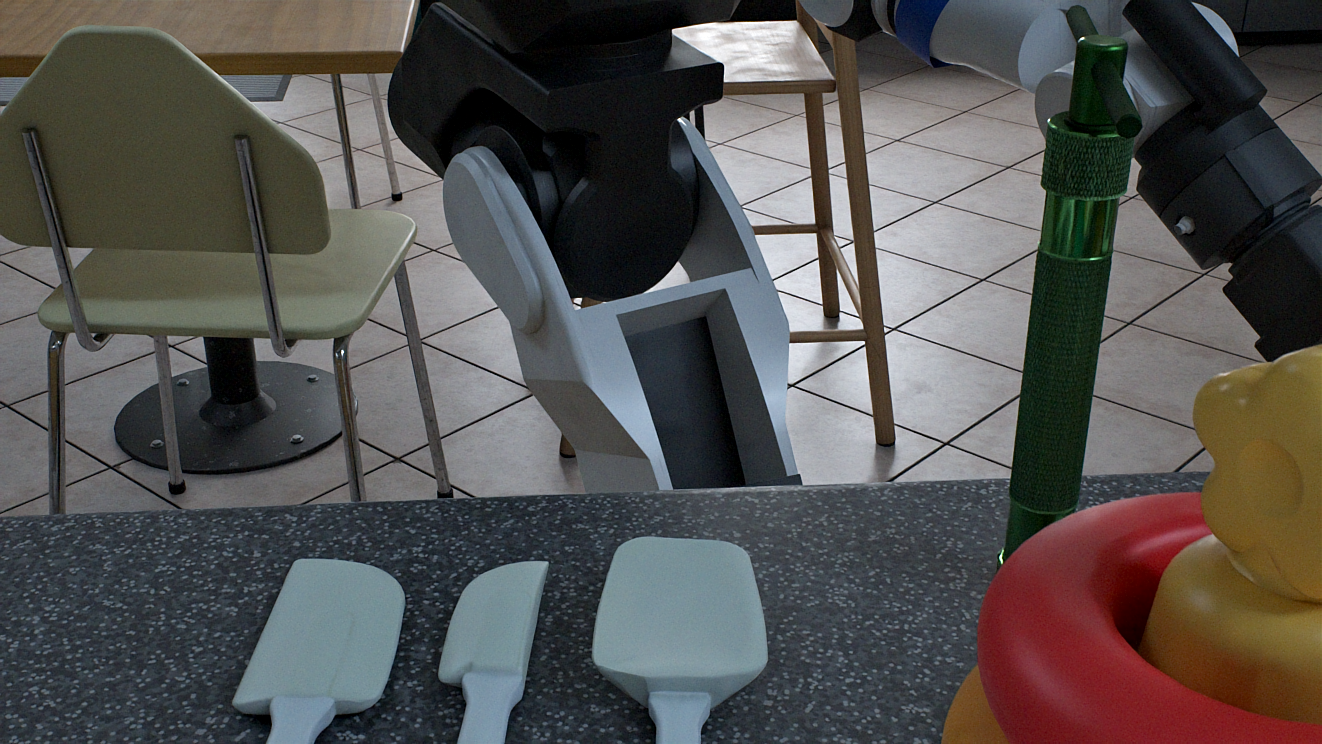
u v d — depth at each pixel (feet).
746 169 12.121
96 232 5.748
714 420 3.545
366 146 12.590
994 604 0.926
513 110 3.579
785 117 13.274
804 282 10.185
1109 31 3.596
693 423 3.520
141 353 9.252
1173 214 3.322
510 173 3.437
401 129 4.012
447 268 10.389
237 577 2.030
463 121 3.710
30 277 10.250
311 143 12.649
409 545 2.095
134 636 1.920
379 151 12.484
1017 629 0.892
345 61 5.948
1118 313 9.750
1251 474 0.856
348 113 13.351
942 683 1.836
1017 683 0.867
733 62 7.940
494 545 2.094
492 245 3.427
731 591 1.913
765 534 2.118
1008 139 12.737
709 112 13.400
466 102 3.751
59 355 6.191
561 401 3.439
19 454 8.201
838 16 3.903
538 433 8.392
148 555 2.076
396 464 8.100
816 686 1.830
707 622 1.865
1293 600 0.853
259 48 5.965
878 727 1.766
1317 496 0.815
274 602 1.980
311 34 6.149
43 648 1.900
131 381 8.934
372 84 10.968
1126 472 8.032
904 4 3.814
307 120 13.175
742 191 11.688
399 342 9.388
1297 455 0.820
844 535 2.116
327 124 13.084
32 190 5.666
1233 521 0.870
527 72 3.277
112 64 5.362
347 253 6.695
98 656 1.885
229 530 2.129
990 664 0.895
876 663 1.868
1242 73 3.193
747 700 1.807
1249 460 0.854
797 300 9.932
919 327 9.573
